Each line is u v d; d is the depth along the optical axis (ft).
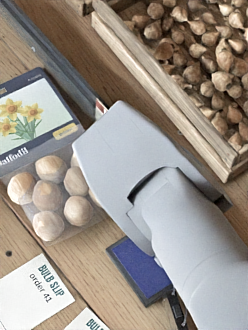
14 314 3.206
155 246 2.137
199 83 3.706
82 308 3.241
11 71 3.702
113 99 3.672
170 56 3.630
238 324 1.781
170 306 3.141
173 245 2.053
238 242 2.019
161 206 2.149
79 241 3.365
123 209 2.221
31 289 3.256
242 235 3.425
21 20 3.701
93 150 2.273
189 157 2.248
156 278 3.269
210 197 2.215
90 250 3.352
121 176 2.223
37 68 3.707
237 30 3.851
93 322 3.214
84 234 3.380
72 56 3.758
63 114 3.575
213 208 2.129
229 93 3.645
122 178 2.222
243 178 3.543
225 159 3.365
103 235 3.384
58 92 3.637
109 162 2.240
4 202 3.420
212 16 3.805
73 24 3.837
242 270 1.880
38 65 3.725
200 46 3.713
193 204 2.118
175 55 3.690
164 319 3.245
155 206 2.163
